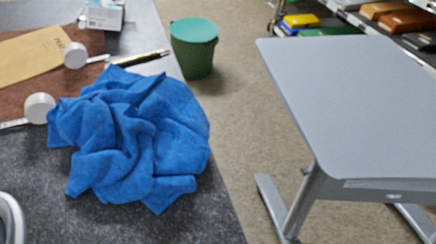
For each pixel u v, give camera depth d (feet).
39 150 1.884
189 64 6.535
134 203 1.537
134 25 3.022
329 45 2.859
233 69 6.922
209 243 1.348
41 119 2.021
